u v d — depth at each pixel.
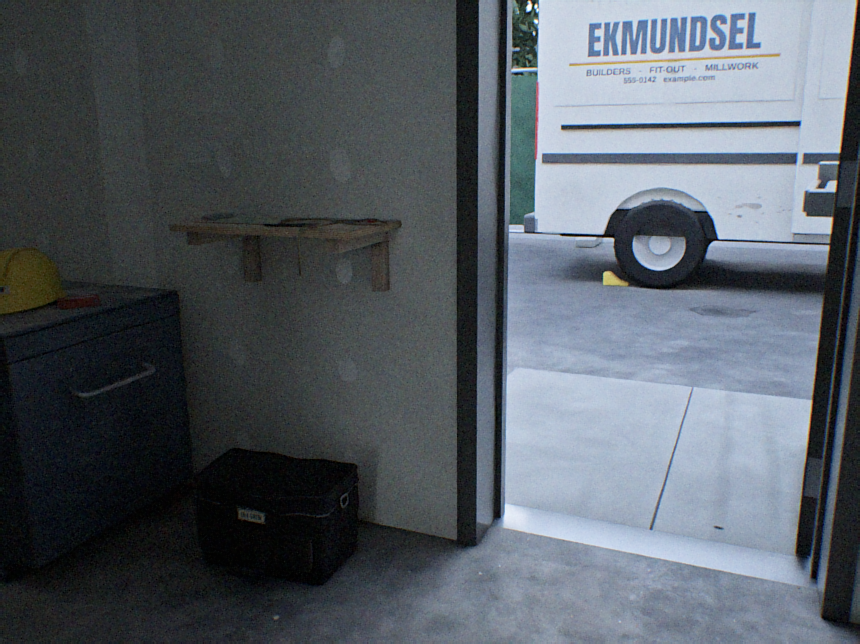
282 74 2.172
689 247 5.852
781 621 1.880
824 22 5.129
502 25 2.064
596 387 3.664
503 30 2.066
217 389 2.522
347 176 2.160
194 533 2.331
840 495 1.810
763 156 5.495
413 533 2.318
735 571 2.097
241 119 2.259
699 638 1.819
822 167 2.578
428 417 2.225
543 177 6.173
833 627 1.856
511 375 3.863
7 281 2.075
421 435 2.248
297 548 2.004
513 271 6.915
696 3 5.461
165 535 2.320
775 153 5.460
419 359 2.195
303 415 2.404
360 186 2.151
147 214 2.478
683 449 2.924
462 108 1.972
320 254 2.251
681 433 3.083
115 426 2.179
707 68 5.523
